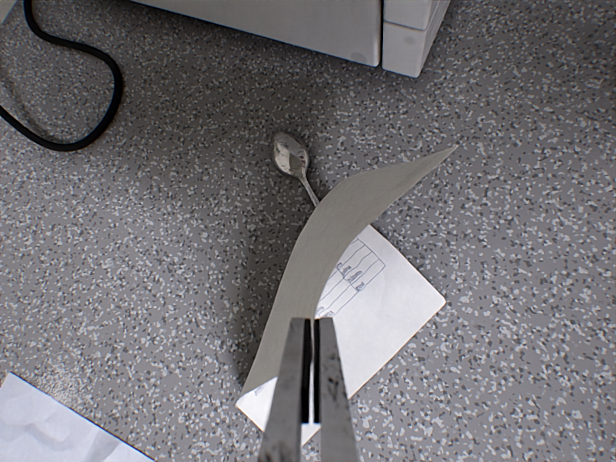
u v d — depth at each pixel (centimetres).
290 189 29.9
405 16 23.7
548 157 27.5
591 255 25.5
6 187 34.1
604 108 27.7
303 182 29.7
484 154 28.2
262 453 7.7
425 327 26.1
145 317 29.3
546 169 27.3
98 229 31.7
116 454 27.1
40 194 33.4
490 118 28.8
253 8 28.9
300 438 9.4
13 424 28.8
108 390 28.4
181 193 31.3
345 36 27.7
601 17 29.3
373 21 25.2
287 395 9.3
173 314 29.0
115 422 27.8
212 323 28.4
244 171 30.9
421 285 26.0
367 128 30.1
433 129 29.3
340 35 27.8
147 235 30.9
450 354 25.4
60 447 27.9
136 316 29.4
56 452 27.8
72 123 34.7
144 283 29.9
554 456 23.2
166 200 31.4
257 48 33.5
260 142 31.3
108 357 29.0
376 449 24.8
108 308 29.9
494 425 24.1
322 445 7.9
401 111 30.0
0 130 35.8
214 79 33.4
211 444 26.4
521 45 29.8
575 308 24.9
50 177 33.7
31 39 37.9
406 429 24.8
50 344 30.0
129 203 31.8
